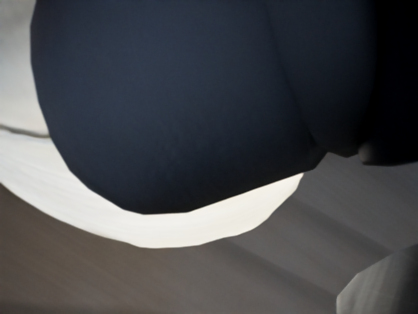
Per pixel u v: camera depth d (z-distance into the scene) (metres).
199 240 0.070
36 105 0.055
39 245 0.091
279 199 0.071
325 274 0.112
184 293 0.099
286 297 0.107
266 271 0.107
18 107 0.056
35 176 0.061
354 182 0.120
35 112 0.055
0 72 0.054
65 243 0.093
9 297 0.088
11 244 0.090
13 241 0.090
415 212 0.126
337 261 0.114
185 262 0.101
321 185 0.117
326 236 0.114
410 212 0.125
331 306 0.111
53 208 0.066
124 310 0.094
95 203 0.061
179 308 0.098
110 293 0.094
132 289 0.096
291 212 0.112
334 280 0.113
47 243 0.092
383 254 0.119
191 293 0.100
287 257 0.110
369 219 0.120
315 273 0.111
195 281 0.101
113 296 0.094
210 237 0.070
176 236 0.067
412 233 0.124
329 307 0.111
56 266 0.092
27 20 0.050
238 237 0.106
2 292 0.087
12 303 0.088
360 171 0.122
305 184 0.115
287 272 0.109
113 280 0.095
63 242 0.093
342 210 0.118
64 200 0.063
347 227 0.117
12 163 0.061
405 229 0.123
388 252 0.120
